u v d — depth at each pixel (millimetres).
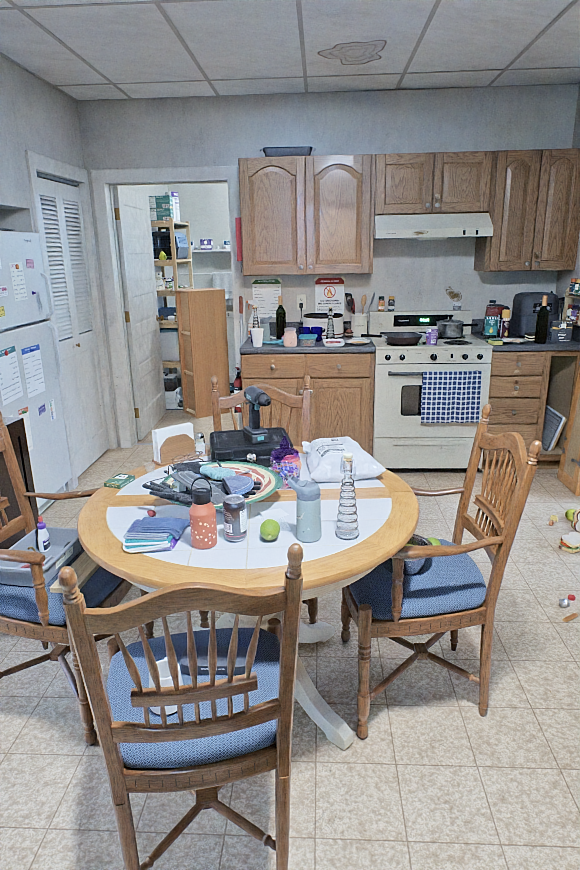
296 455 2313
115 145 4183
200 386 5585
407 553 1708
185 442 2273
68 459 3838
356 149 4110
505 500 1896
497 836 1592
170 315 5852
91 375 4463
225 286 6714
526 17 2774
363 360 3924
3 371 3055
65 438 3794
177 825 1487
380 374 3906
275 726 1362
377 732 1943
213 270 6787
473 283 4336
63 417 3766
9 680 2214
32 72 3441
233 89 3900
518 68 3560
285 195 3925
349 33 2927
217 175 4193
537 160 3784
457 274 4323
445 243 4264
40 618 1787
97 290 4449
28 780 1790
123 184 4334
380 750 1873
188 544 1624
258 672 1516
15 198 3281
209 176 4199
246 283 4420
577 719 1980
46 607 1783
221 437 2274
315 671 2229
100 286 4483
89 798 1727
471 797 1707
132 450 4774
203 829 1628
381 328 4394
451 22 2814
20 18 2663
